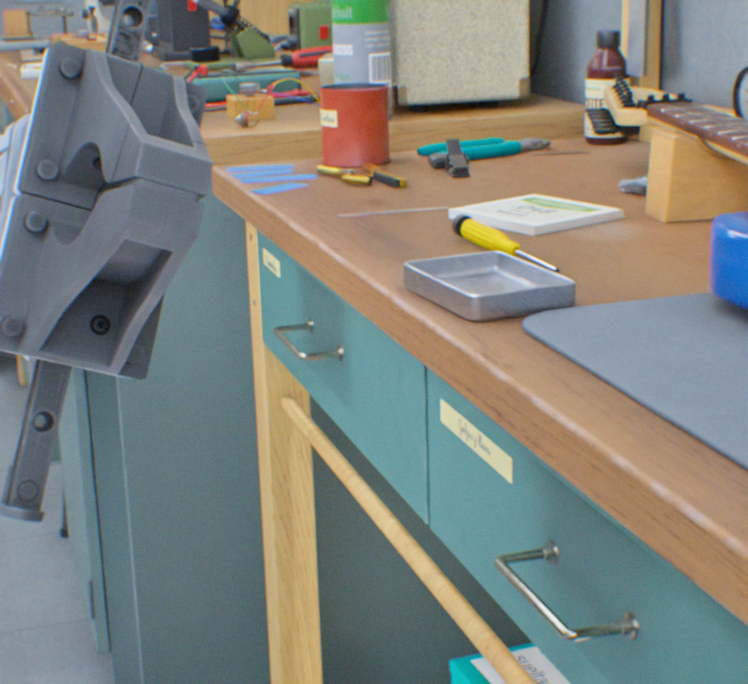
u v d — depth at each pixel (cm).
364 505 126.4
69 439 225.2
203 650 177.4
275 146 162.8
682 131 117.3
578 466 69.4
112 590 214.9
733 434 66.8
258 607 178.1
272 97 173.0
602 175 139.1
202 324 166.7
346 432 122.7
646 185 127.3
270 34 279.4
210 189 162.9
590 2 173.0
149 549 171.9
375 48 164.5
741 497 60.3
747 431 67.1
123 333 38.9
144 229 34.4
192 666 177.6
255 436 172.2
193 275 164.9
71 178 39.6
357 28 163.5
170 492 170.8
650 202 119.0
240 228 165.1
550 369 78.6
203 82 191.2
